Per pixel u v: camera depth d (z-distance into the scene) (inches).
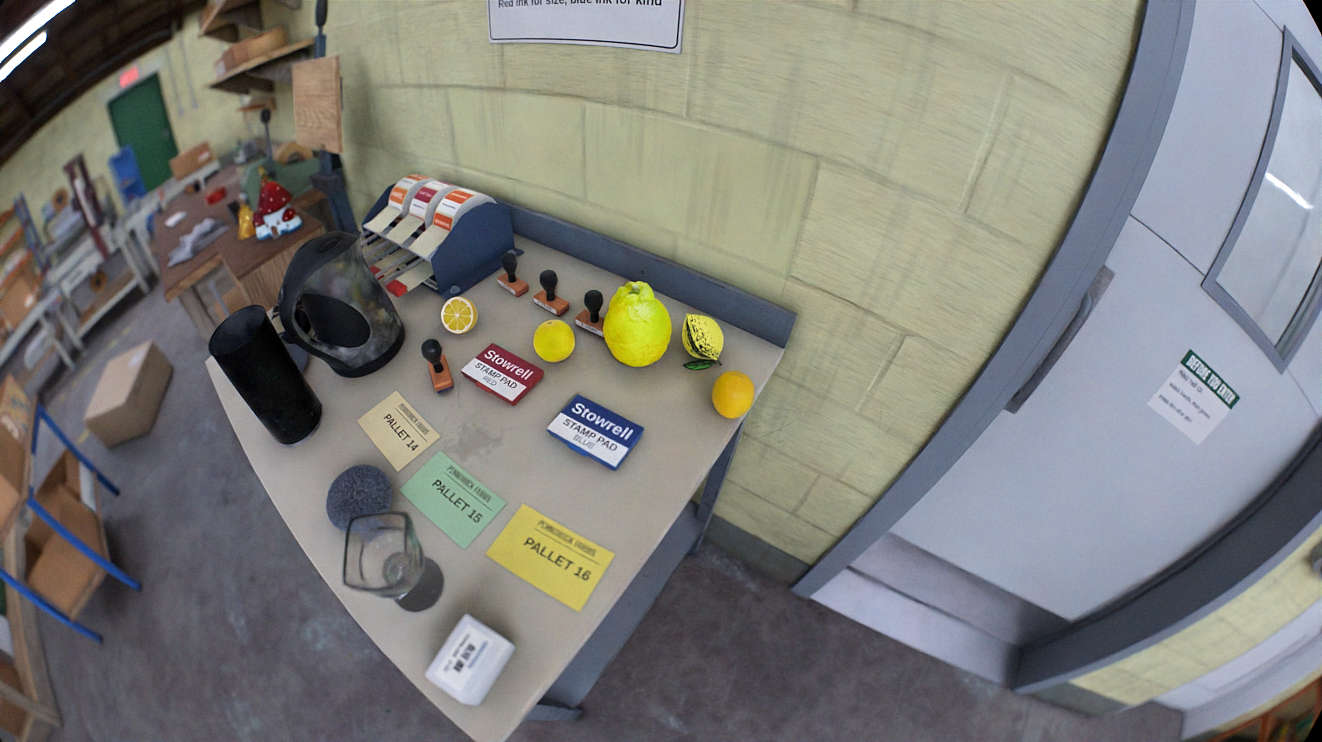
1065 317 17.17
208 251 40.37
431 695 14.18
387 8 29.00
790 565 48.32
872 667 43.99
